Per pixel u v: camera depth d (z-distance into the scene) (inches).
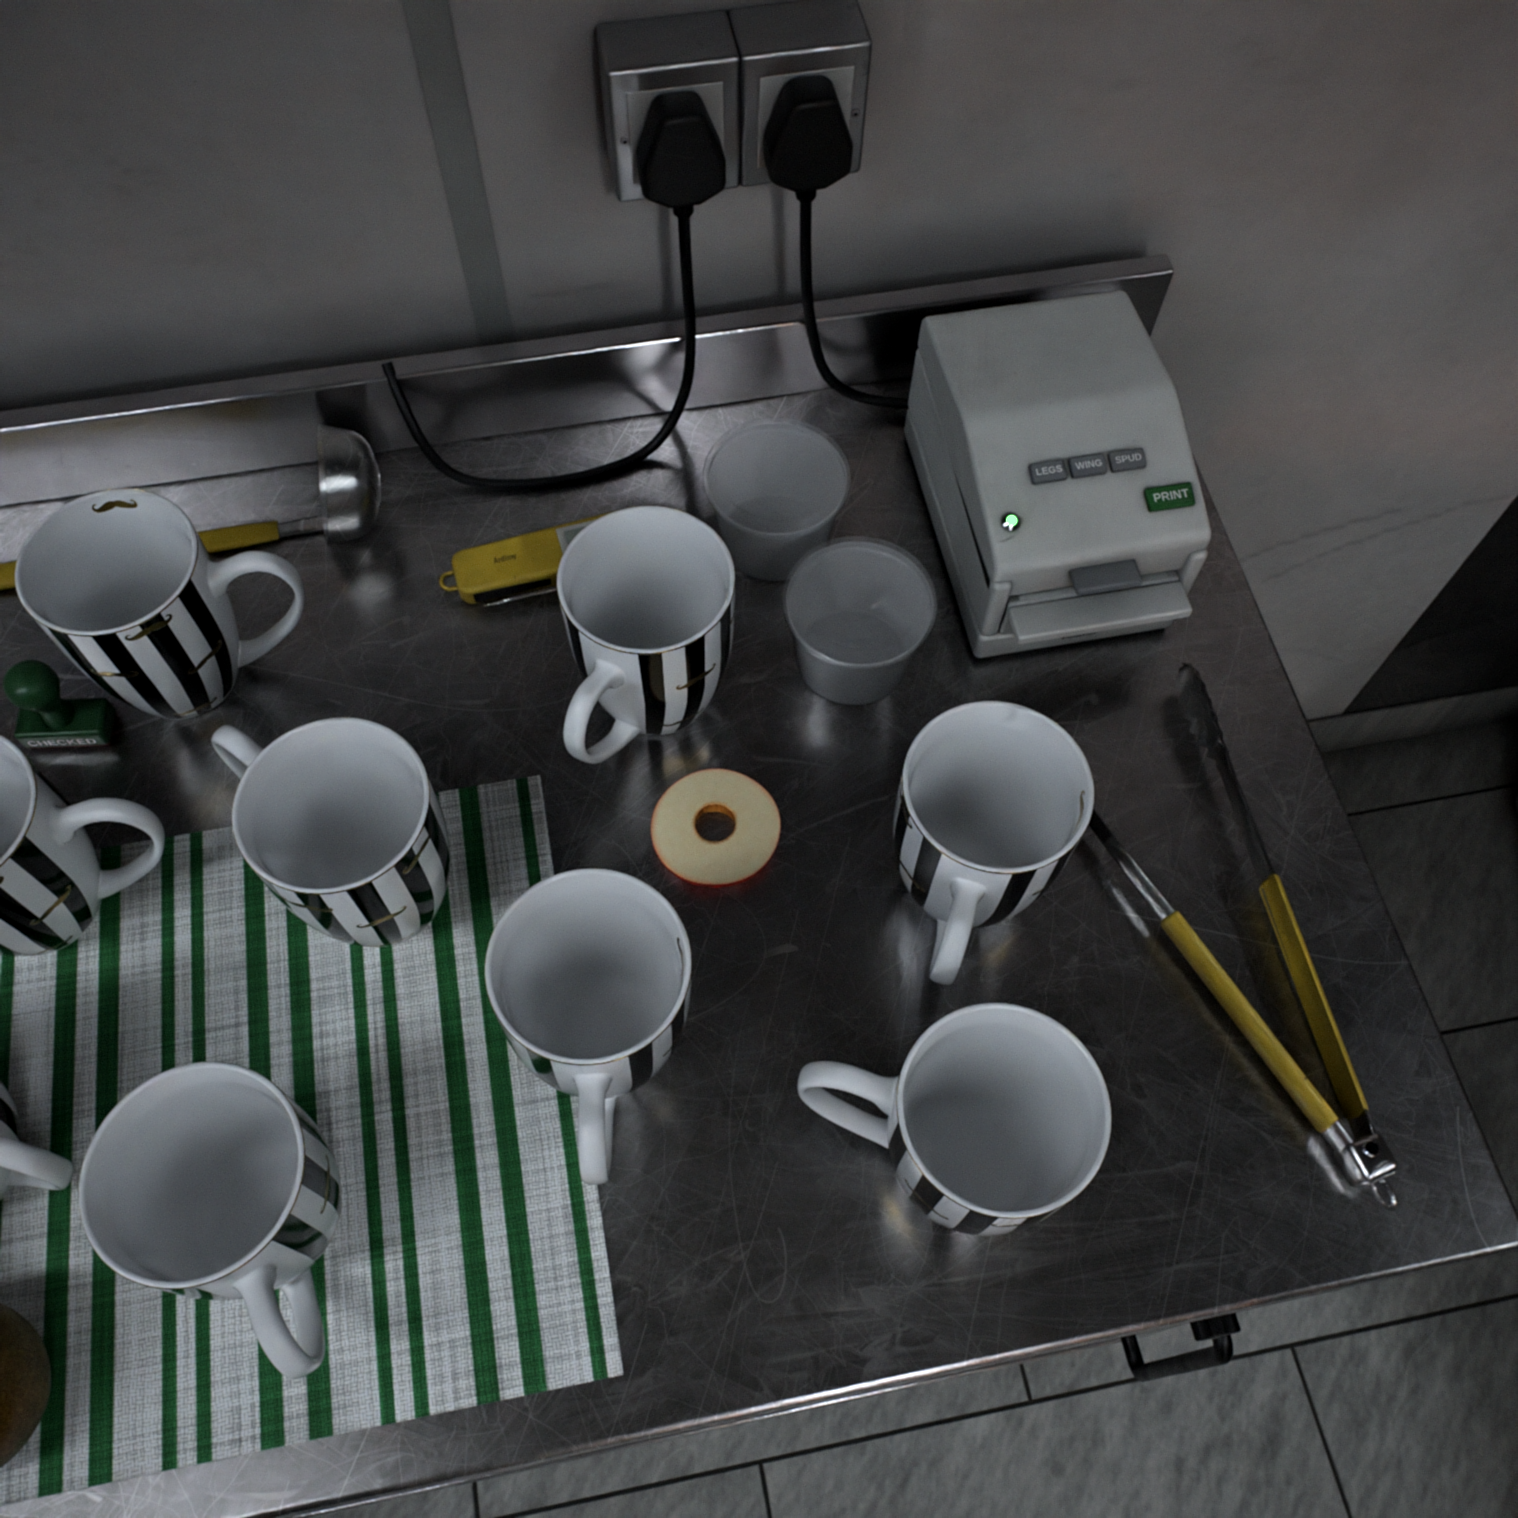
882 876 31.86
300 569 35.51
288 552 35.75
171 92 29.12
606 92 29.55
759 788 32.42
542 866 31.81
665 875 31.80
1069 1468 58.02
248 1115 27.15
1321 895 31.80
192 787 32.65
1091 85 33.46
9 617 34.73
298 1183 23.82
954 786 31.10
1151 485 31.79
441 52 29.44
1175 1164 28.99
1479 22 34.04
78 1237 27.99
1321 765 33.33
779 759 33.21
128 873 30.22
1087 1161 24.66
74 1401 26.62
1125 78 33.47
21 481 35.57
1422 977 68.05
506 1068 29.67
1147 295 37.57
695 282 36.55
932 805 31.34
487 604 34.66
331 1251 27.93
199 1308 27.41
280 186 31.60
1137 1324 27.57
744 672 34.29
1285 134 35.98
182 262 32.90
